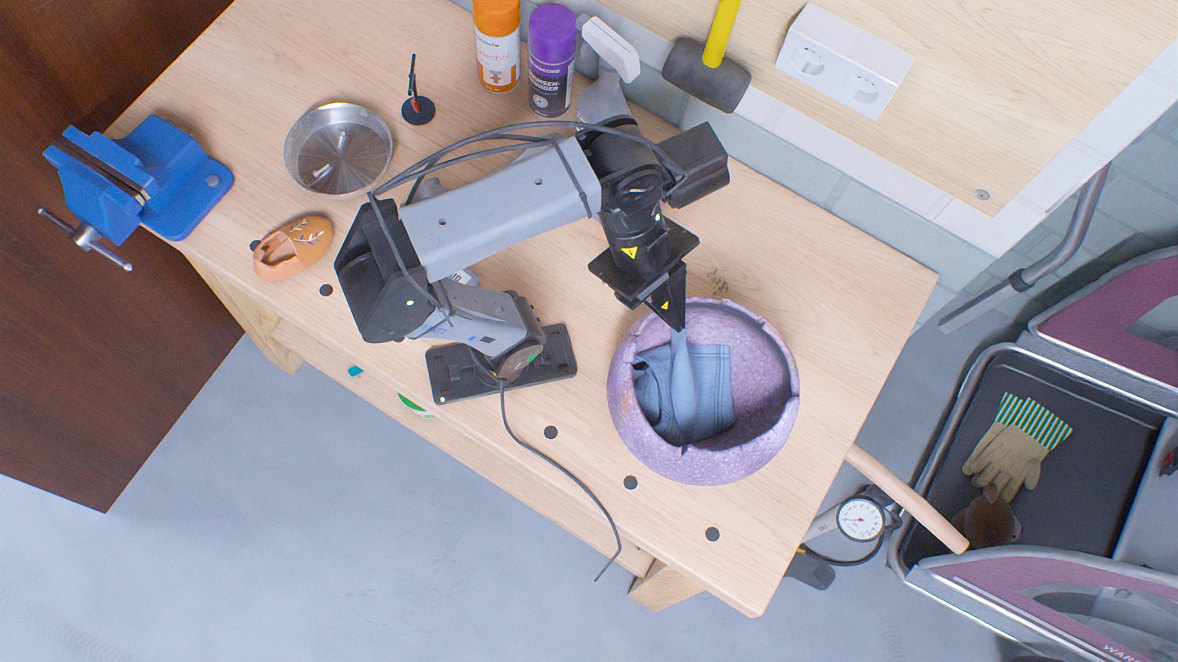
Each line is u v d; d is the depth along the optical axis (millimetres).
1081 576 1386
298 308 1186
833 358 1202
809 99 1094
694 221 1264
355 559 1926
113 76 1301
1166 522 1801
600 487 1123
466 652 1871
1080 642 1600
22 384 1463
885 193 1191
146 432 1906
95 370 1628
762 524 1117
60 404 1584
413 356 1171
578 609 1914
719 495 1128
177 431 2003
